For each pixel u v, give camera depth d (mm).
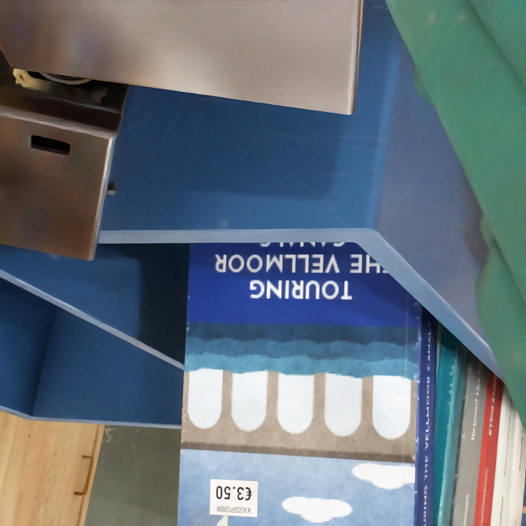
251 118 435
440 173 468
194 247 586
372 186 408
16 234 384
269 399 563
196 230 425
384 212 410
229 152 433
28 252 560
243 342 571
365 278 553
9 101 291
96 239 381
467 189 502
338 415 550
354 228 404
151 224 432
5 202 355
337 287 557
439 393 588
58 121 294
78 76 266
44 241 388
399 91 426
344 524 543
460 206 493
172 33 241
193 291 583
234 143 434
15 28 247
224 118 439
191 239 433
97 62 258
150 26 239
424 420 544
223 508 565
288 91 260
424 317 545
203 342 578
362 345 549
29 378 884
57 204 351
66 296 588
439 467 573
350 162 414
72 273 592
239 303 574
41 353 898
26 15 241
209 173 432
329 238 414
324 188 413
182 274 691
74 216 360
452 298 481
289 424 558
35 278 565
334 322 556
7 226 377
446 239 475
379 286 550
